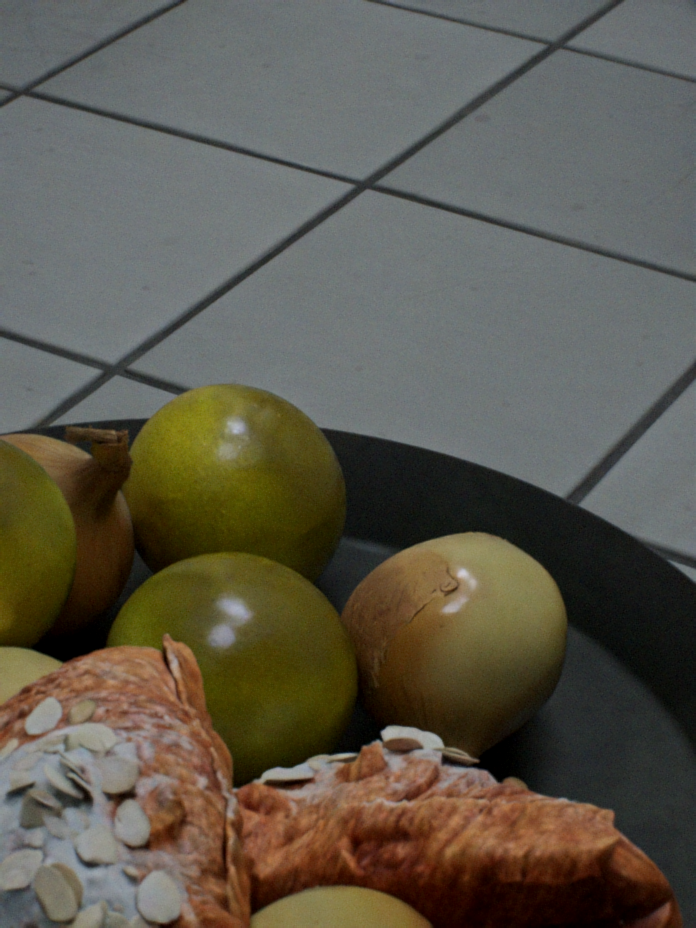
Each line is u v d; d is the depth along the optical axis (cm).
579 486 94.8
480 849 66.0
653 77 126.9
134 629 75.5
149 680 66.7
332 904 64.1
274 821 69.6
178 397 85.3
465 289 107.3
